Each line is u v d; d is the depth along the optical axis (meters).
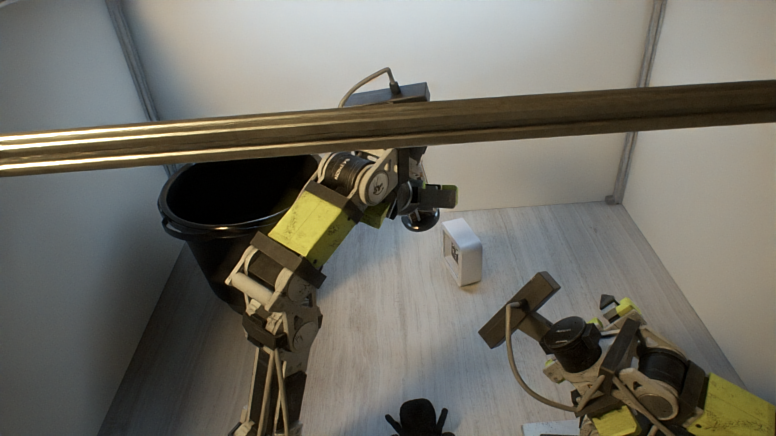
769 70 0.783
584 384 0.634
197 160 0.304
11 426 0.694
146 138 0.294
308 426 0.882
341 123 0.294
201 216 1.099
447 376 0.949
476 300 1.101
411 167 0.681
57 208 0.828
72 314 0.847
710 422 0.565
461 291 1.125
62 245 0.834
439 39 1.104
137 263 1.074
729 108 0.304
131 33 1.068
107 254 0.964
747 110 0.305
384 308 1.097
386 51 1.114
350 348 1.015
